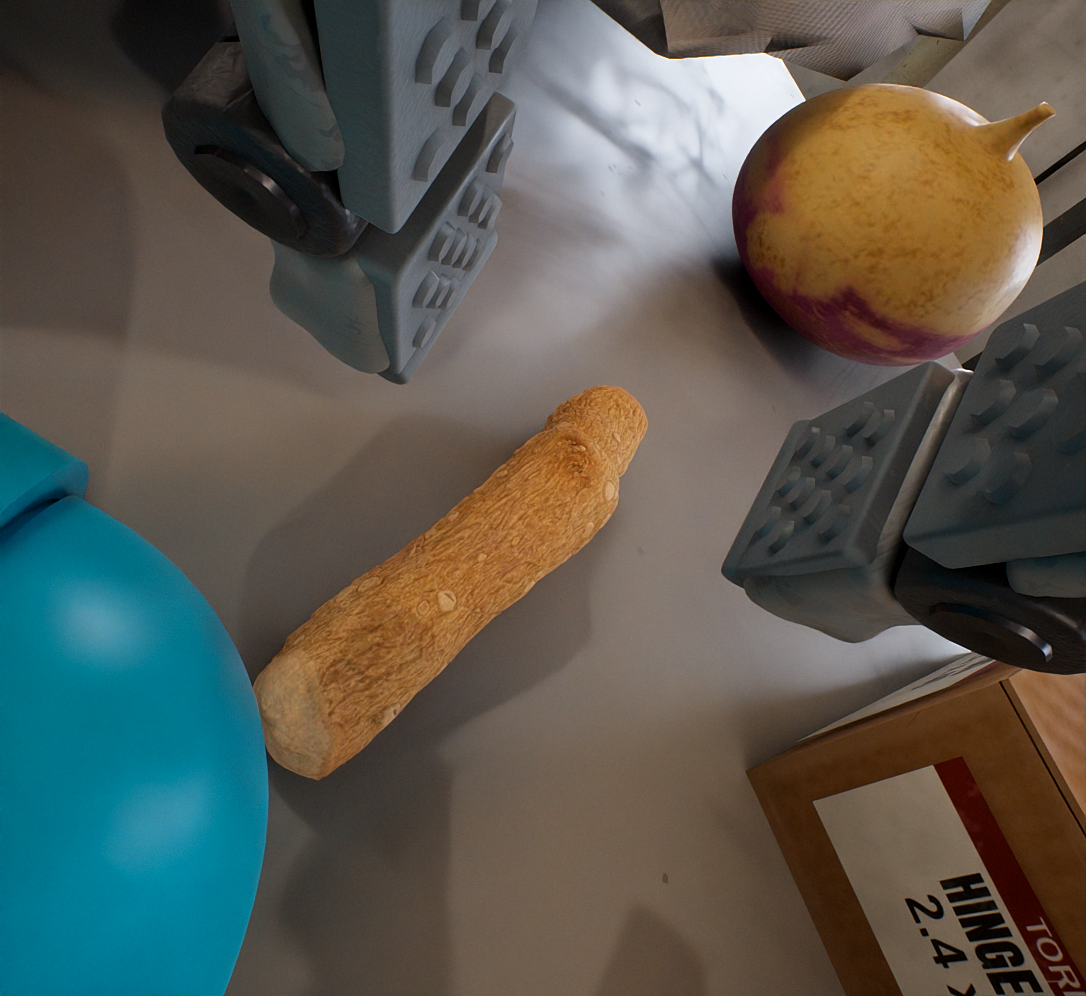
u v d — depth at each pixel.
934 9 0.279
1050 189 2.093
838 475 0.068
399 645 0.114
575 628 0.161
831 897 0.157
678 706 0.167
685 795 0.157
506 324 0.194
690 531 0.197
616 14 0.213
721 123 0.335
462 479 0.162
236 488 0.133
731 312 0.263
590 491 0.134
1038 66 2.113
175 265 0.147
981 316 0.250
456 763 0.133
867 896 0.151
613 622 0.168
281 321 0.155
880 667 0.216
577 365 0.202
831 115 0.246
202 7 0.184
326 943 0.109
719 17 0.229
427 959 0.116
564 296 0.213
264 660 0.123
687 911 0.145
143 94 0.162
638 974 0.134
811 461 0.073
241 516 0.131
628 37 0.321
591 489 0.134
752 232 0.255
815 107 0.253
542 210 0.226
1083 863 0.127
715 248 0.278
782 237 0.245
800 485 0.072
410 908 0.118
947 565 0.053
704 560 0.195
